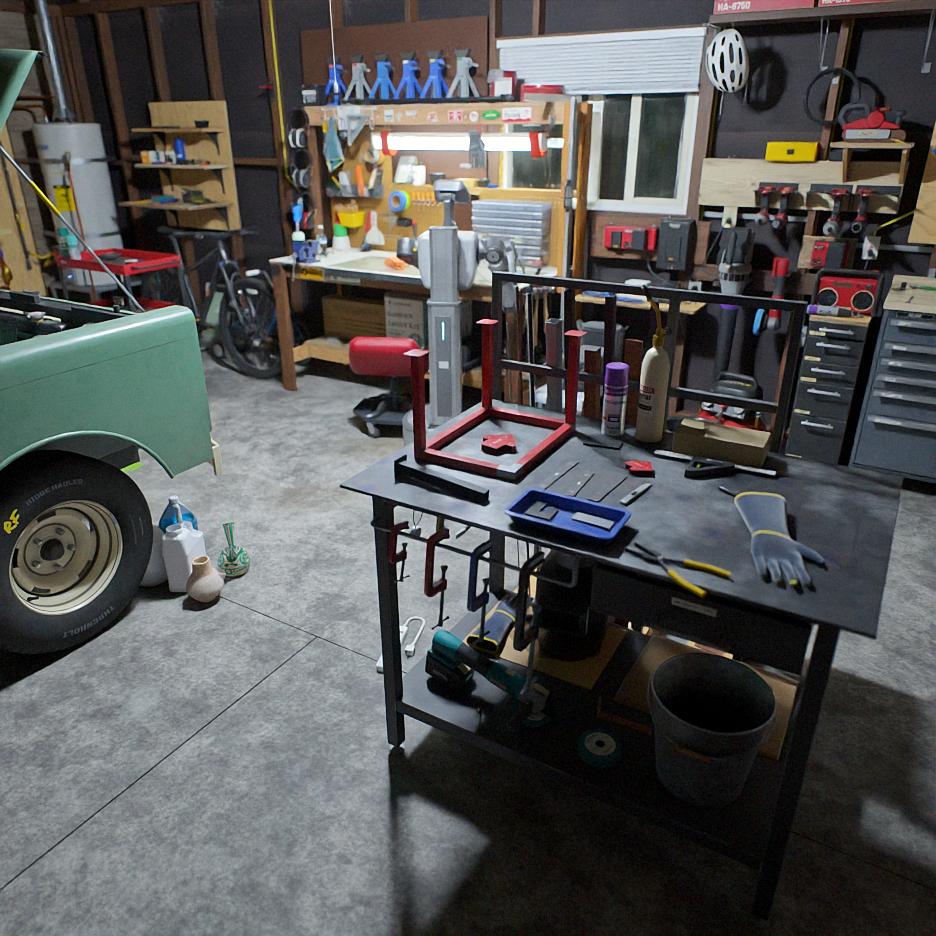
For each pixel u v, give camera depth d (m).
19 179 6.261
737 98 4.037
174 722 2.374
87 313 2.947
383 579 1.994
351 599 2.985
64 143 5.994
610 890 1.847
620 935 1.745
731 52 3.974
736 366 4.554
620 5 4.165
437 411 3.919
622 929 1.758
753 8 3.618
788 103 3.926
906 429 3.681
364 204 5.249
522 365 2.365
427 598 2.989
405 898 1.831
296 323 5.833
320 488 3.898
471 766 2.206
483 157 4.407
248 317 6.042
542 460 1.994
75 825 2.026
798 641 1.431
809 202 3.946
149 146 6.424
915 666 2.602
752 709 1.859
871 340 4.128
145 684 2.536
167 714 2.407
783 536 1.567
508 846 1.961
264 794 2.117
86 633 2.718
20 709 2.430
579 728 2.048
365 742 2.294
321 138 5.496
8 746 2.286
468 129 4.786
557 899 1.826
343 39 5.008
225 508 3.699
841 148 3.878
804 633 1.419
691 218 4.273
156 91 6.156
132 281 6.677
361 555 3.290
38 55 2.239
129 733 2.332
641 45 4.093
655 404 2.047
